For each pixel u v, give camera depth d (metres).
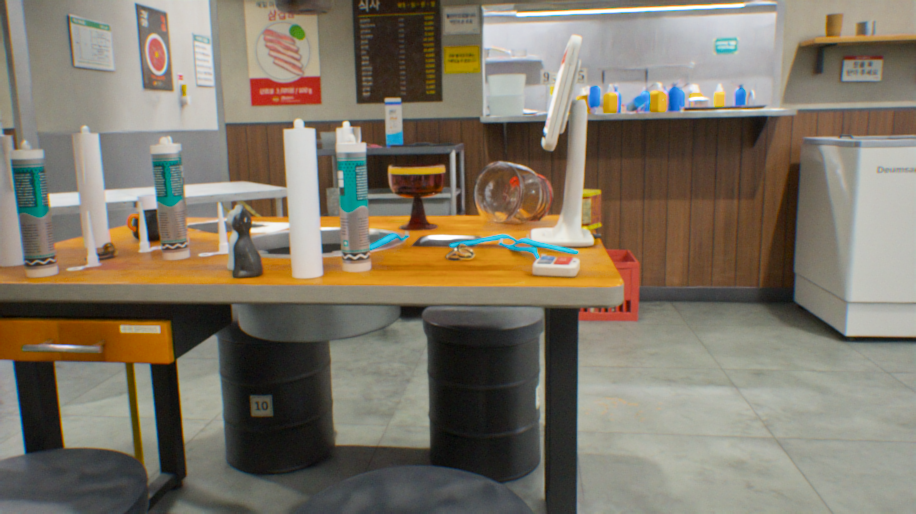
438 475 1.027
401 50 3.664
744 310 3.500
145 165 5.284
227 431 1.992
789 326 3.215
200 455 2.072
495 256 1.276
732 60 6.388
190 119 5.980
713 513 1.706
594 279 1.072
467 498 0.962
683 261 3.668
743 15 6.314
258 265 1.145
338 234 1.660
